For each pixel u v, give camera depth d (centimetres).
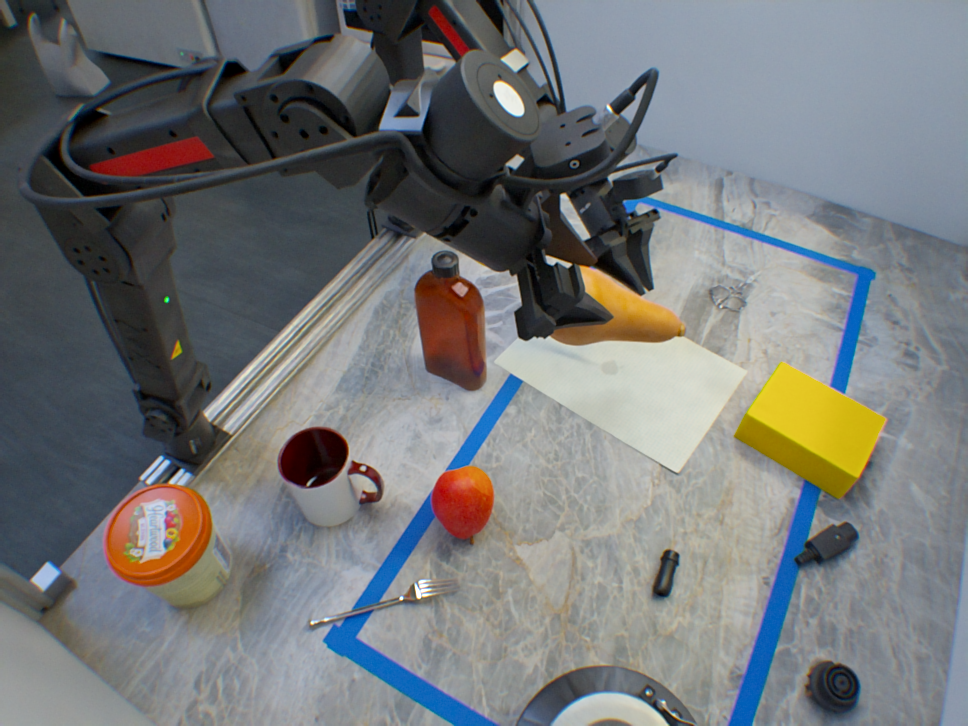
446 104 34.8
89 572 72.7
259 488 79.7
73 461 182.3
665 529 75.2
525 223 43.6
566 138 39.8
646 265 82.1
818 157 109.5
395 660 66.5
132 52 338.9
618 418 85.1
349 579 72.2
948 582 69.5
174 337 62.8
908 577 70.2
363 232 244.1
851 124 102.5
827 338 93.3
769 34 99.3
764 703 62.7
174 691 64.4
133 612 69.8
